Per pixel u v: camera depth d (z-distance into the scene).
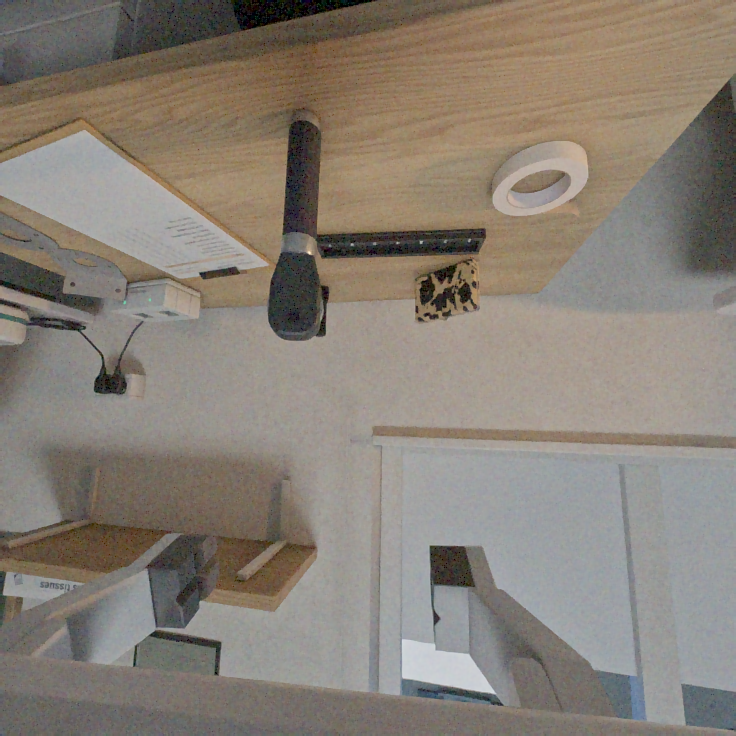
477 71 0.256
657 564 0.717
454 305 0.569
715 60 0.245
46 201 0.423
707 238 0.673
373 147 0.332
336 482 0.747
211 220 0.459
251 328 0.848
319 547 0.733
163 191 0.398
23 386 0.967
